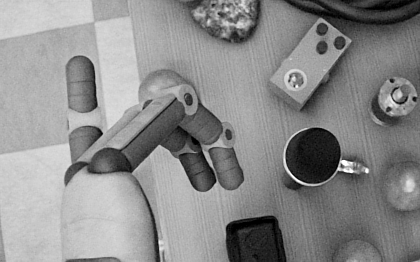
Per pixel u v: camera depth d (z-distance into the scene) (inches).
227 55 29.81
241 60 29.76
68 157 63.32
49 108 64.28
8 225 62.05
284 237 28.21
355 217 28.35
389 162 28.80
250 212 28.44
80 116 13.39
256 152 28.94
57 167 63.13
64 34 65.77
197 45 29.91
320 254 28.05
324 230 28.25
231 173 14.26
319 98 29.39
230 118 29.25
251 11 29.55
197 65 29.73
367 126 29.13
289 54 29.80
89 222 10.97
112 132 12.82
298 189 28.61
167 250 28.16
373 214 28.36
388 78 29.55
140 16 30.21
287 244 28.15
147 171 63.00
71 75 13.48
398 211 28.37
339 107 29.30
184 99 13.17
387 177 27.04
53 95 64.53
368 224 28.28
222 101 29.40
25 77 64.93
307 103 29.35
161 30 30.07
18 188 62.75
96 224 10.90
